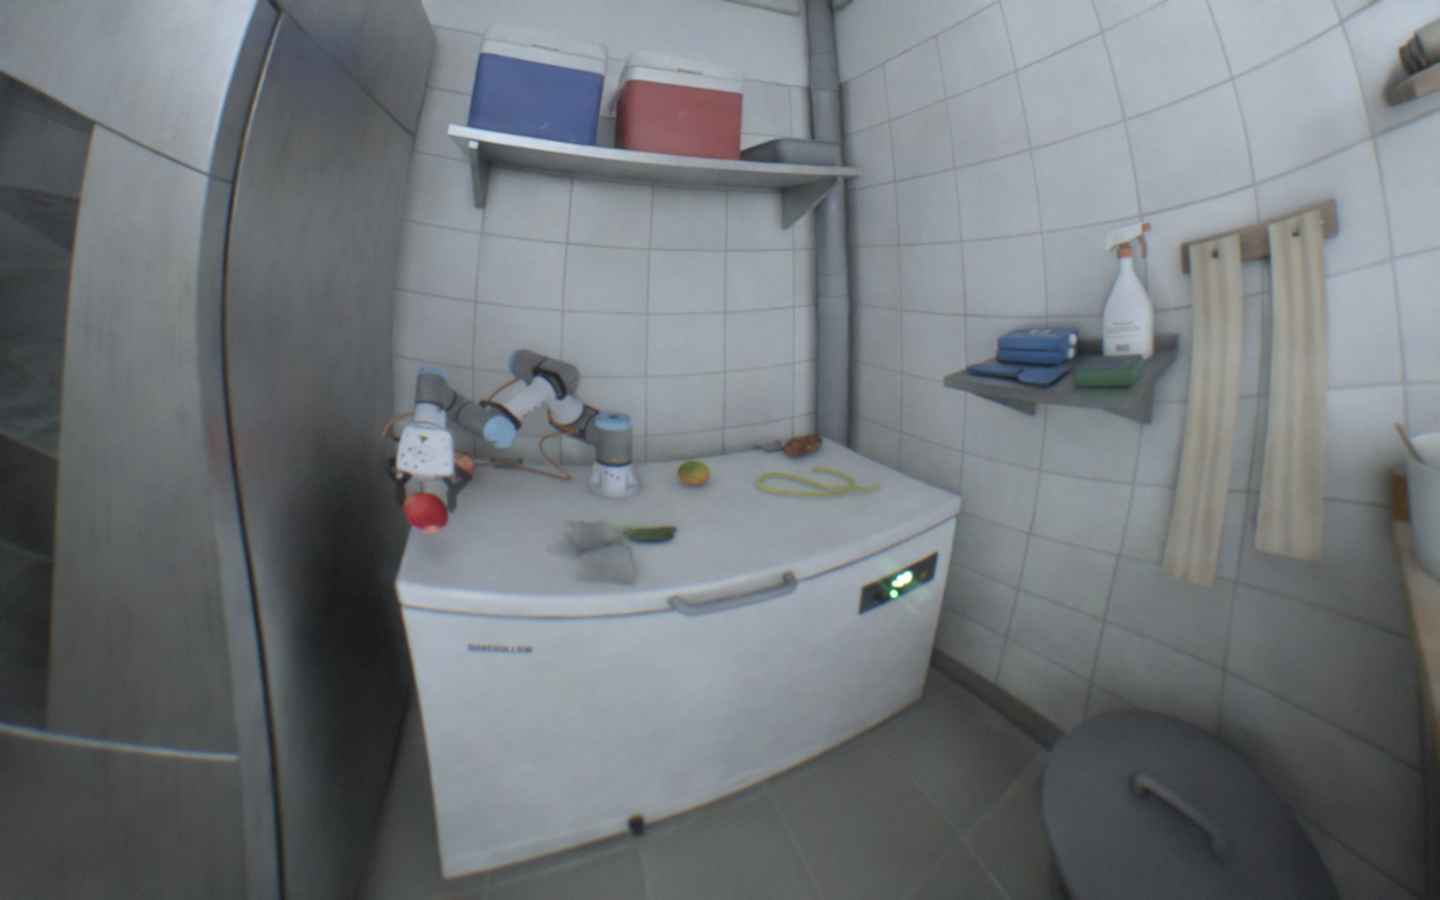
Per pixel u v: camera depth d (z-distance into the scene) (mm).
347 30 645
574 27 1532
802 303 1418
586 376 1082
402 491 397
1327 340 212
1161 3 717
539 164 1234
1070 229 806
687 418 1119
